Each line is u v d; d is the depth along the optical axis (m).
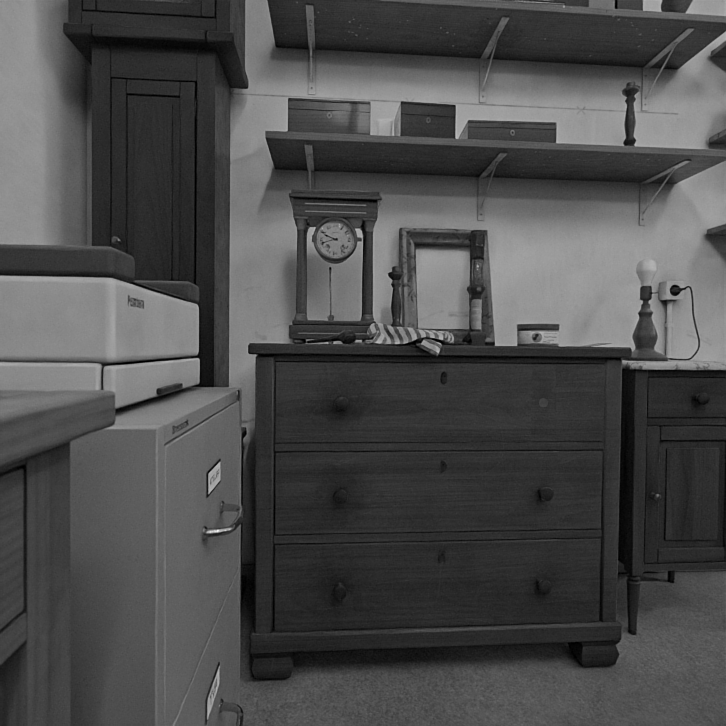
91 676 0.484
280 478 1.099
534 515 1.145
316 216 1.299
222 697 0.801
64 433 0.296
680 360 1.524
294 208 1.294
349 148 1.389
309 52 1.560
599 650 1.163
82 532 0.481
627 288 1.658
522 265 1.630
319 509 1.107
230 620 0.861
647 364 1.277
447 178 1.605
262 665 1.102
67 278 0.544
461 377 1.126
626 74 1.643
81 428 0.316
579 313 1.647
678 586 1.580
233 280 1.561
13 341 0.539
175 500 0.544
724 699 1.072
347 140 1.341
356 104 1.370
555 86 1.626
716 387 1.307
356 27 1.452
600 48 1.542
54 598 0.330
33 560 0.306
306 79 1.565
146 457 0.484
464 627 1.135
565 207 1.637
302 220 1.301
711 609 1.442
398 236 1.597
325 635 1.105
